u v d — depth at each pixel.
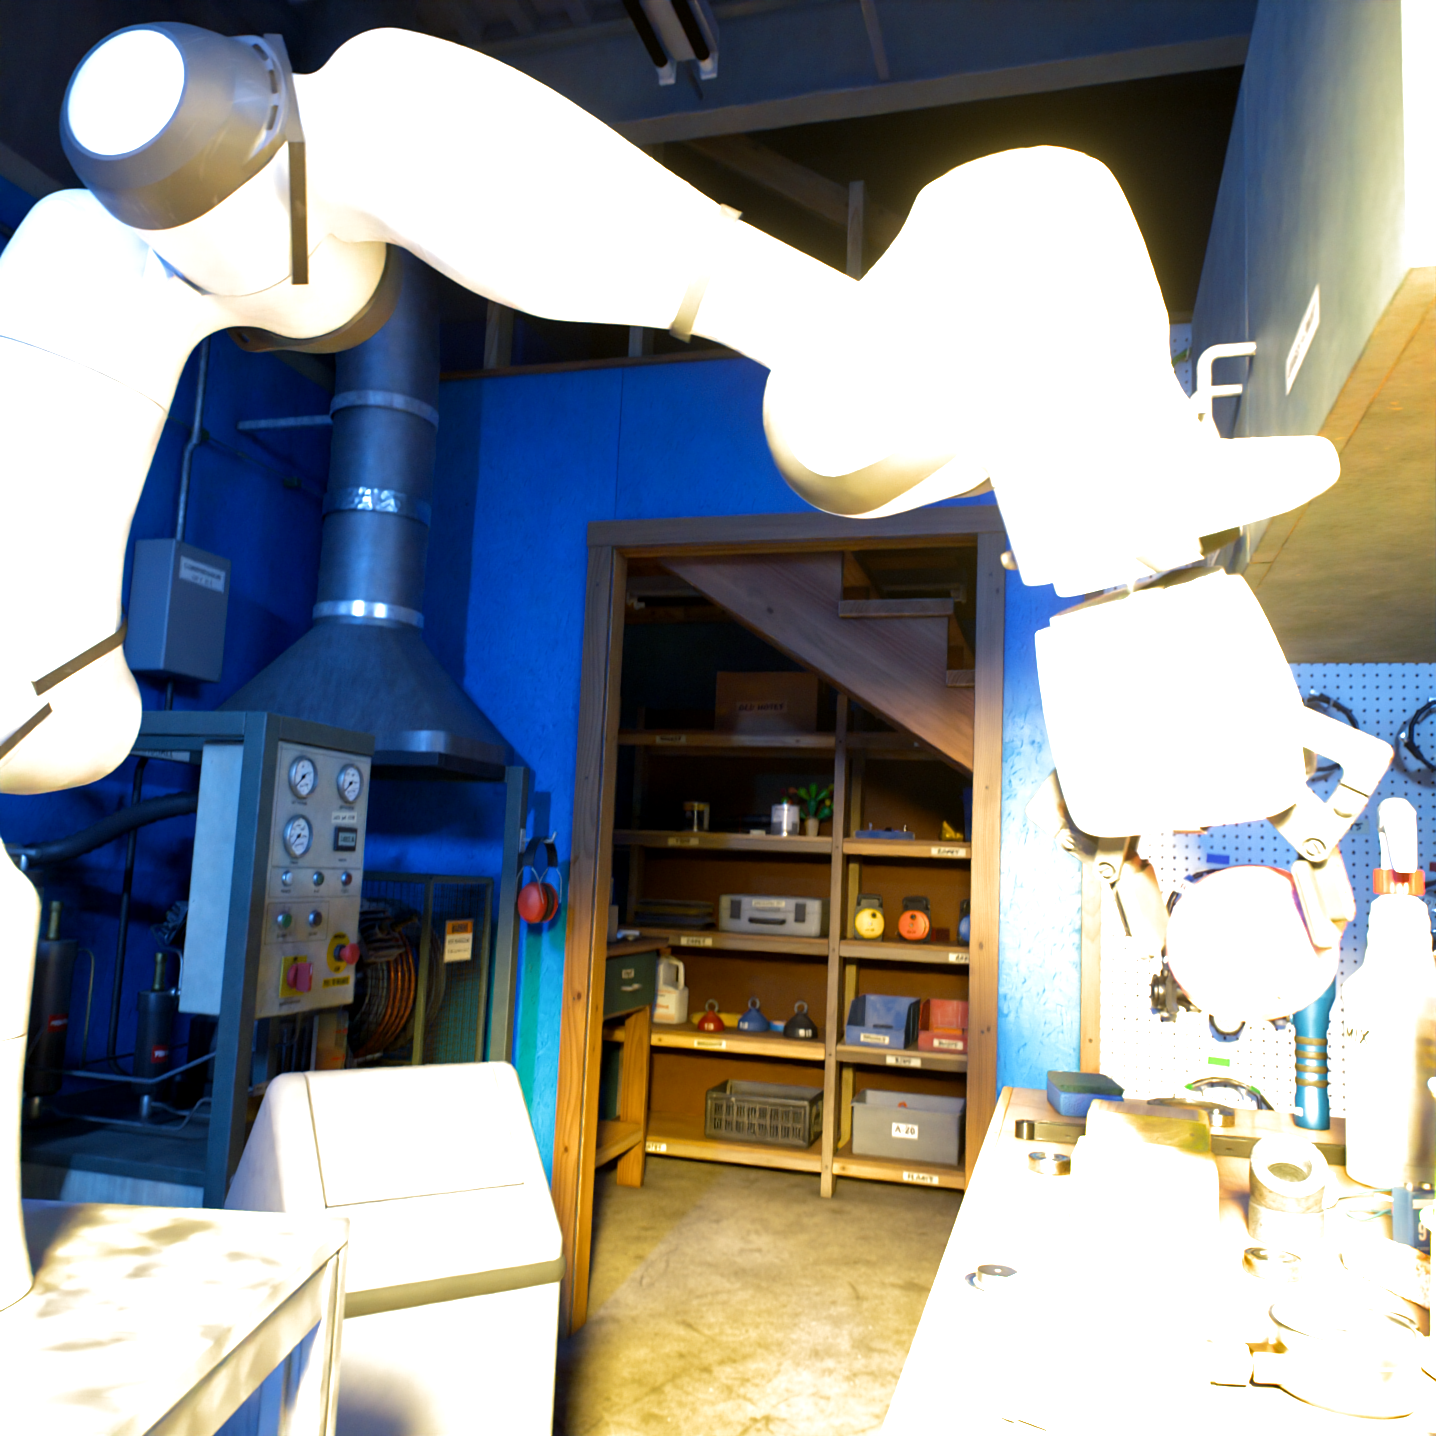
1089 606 0.553
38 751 0.706
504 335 3.396
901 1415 0.543
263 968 2.006
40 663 0.696
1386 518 0.847
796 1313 3.168
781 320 0.668
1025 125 5.361
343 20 2.746
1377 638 1.240
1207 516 0.482
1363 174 0.584
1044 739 2.797
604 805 3.116
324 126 0.636
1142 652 0.511
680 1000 4.754
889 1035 4.328
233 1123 1.932
